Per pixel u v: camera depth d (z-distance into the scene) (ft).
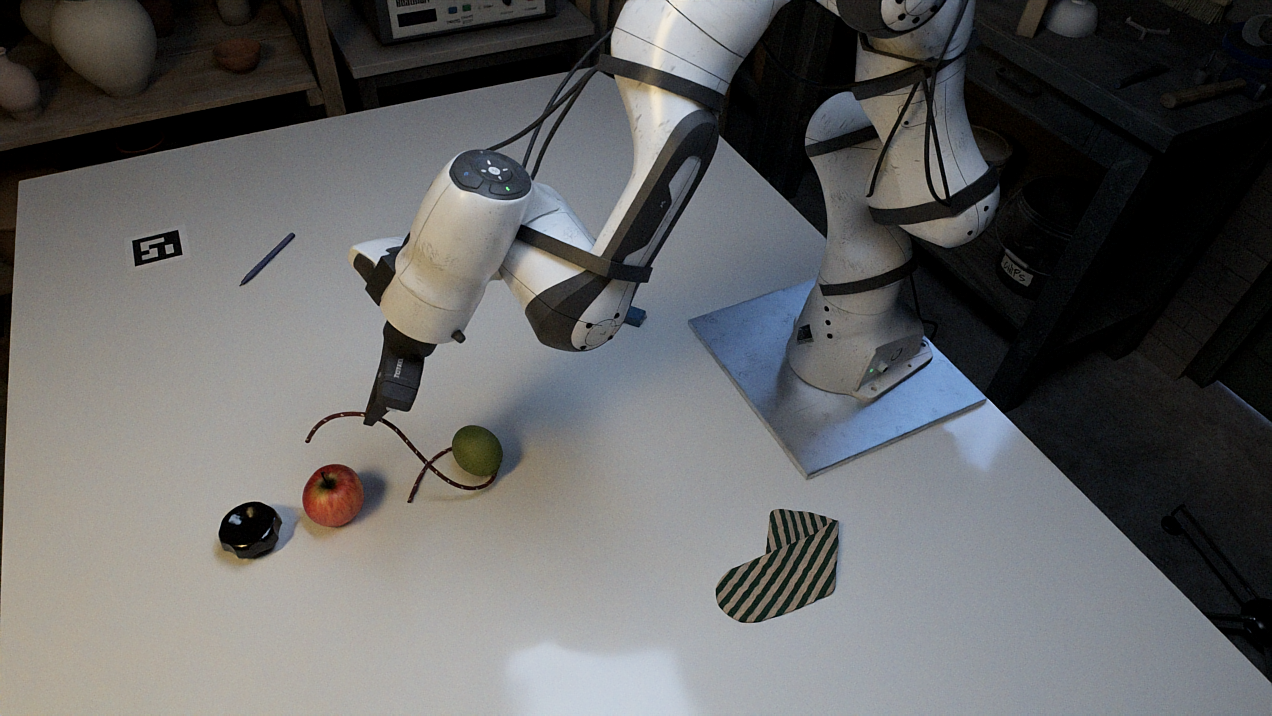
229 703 2.670
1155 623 3.047
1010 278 7.071
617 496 3.329
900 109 2.656
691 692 2.785
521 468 3.401
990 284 7.185
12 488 3.191
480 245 2.256
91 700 2.646
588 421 3.595
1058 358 7.602
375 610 2.930
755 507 3.327
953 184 2.788
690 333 4.016
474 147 5.074
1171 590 3.149
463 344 3.882
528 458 3.438
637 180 2.216
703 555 3.160
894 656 2.911
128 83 5.782
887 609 3.039
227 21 6.775
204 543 3.076
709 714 2.736
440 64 6.499
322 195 4.649
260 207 4.543
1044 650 2.952
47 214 4.408
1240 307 6.876
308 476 3.315
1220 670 2.925
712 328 3.991
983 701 2.810
